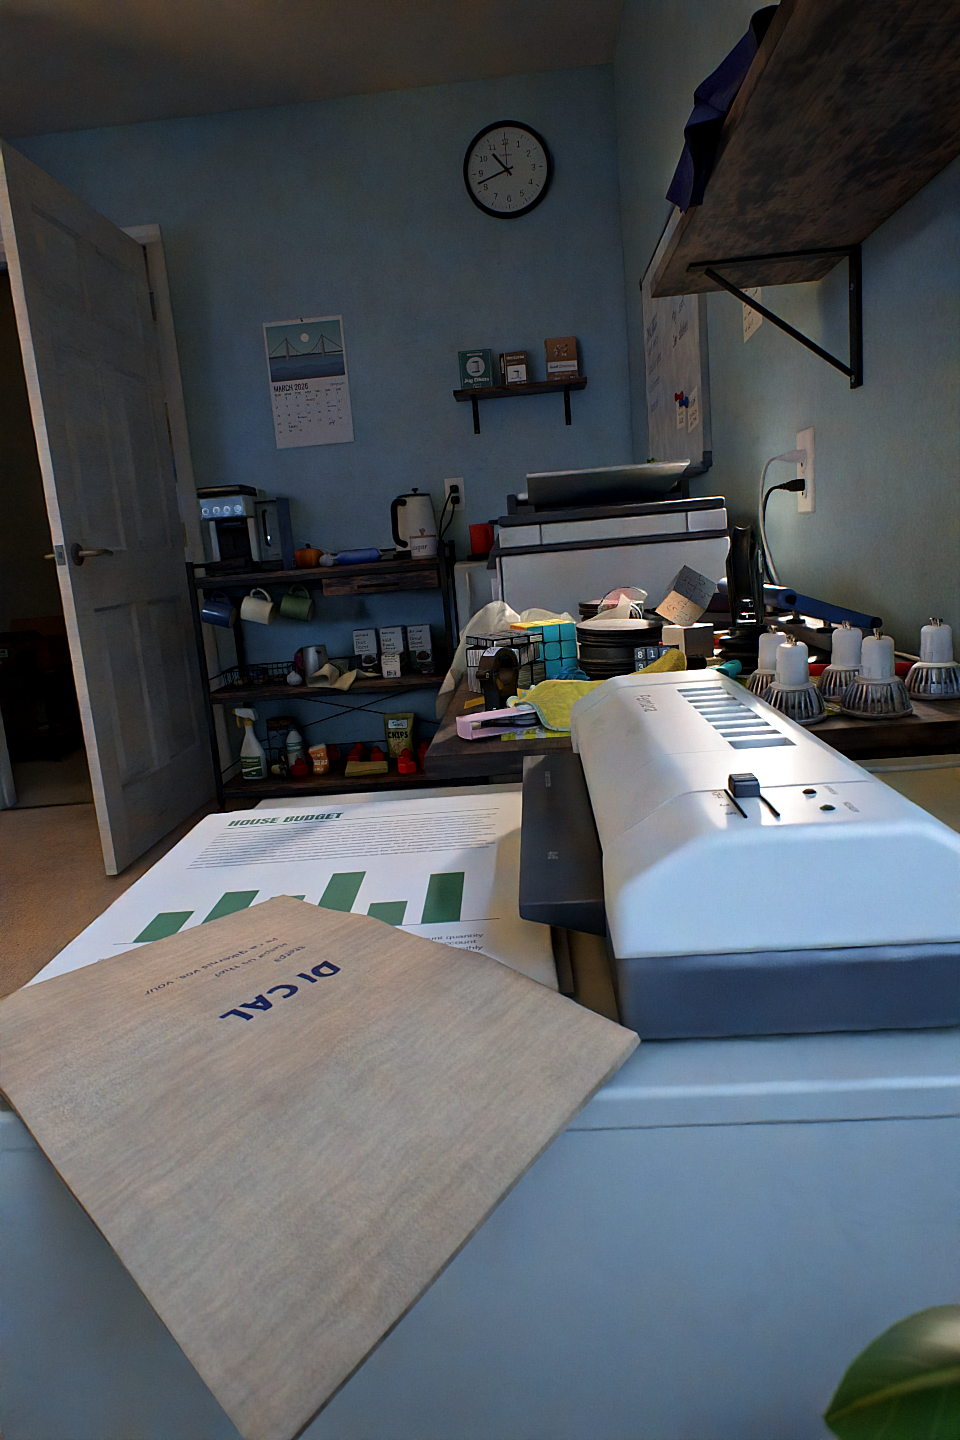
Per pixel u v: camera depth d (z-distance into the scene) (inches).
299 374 132.06
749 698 19.78
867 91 25.81
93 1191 10.48
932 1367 4.14
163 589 128.54
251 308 131.01
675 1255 11.56
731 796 12.56
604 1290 11.71
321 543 136.41
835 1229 11.35
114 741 110.62
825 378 46.70
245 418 133.83
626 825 13.54
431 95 124.52
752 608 47.68
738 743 16.12
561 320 128.64
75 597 103.73
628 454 131.31
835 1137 11.13
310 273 129.64
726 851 11.30
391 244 128.26
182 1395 12.42
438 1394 12.16
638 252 111.31
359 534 135.81
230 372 132.80
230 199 128.55
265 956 14.57
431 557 119.67
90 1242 12.08
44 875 112.72
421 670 125.68
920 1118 11.01
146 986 14.08
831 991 11.54
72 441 106.22
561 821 17.50
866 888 11.27
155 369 131.30
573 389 129.31
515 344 129.60
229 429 134.26
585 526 57.04
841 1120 11.06
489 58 118.65
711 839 11.34
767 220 36.17
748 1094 11.06
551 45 116.81
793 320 51.36
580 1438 12.14
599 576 57.54
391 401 132.09
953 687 28.23
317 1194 10.32
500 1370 12.03
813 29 22.28
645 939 11.57
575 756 22.59
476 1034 12.01
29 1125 11.31
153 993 13.81
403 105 124.96
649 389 106.39
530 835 16.83
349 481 134.51
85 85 116.75
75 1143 11.09
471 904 16.69
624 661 36.75
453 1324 11.95
